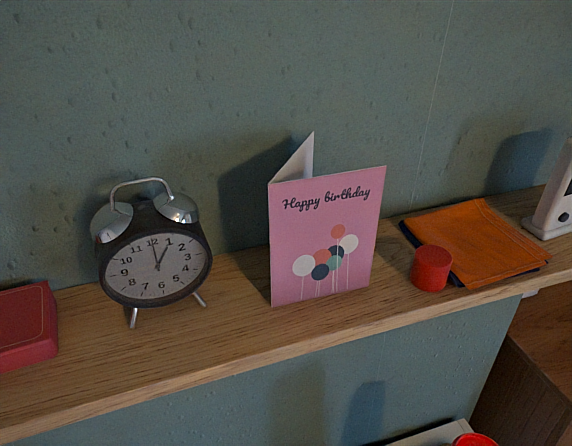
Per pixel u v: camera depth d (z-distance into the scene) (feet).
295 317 1.521
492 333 2.836
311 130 1.584
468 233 1.822
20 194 1.389
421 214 1.968
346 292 1.610
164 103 1.368
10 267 1.519
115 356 1.405
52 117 1.292
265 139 1.546
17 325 1.372
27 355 1.352
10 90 1.222
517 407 3.258
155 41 1.264
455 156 1.877
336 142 1.647
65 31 1.185
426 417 3.228
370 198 1.391
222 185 1.596
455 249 1.746
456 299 1.589
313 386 2.536
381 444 3.246
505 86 1.750
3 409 1.276
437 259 1.568
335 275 1.550
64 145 1.346
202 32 1.289
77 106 1.296
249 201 1.673
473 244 1.770
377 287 1.630
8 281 1.547
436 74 1.619
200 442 2.487
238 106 1.447
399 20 1.458
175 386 1.364
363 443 3.145
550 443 3.046
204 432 2.445
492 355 3.005
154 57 1.286
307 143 1.477
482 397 3.617
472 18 1.539
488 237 1.803
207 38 1.302
